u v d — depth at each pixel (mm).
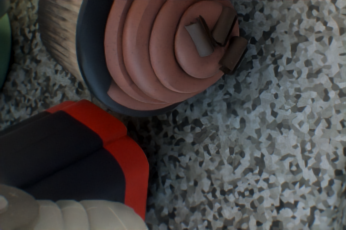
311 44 266
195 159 284
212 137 282
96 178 256
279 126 268
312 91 263
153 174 293
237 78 280
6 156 250
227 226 273
